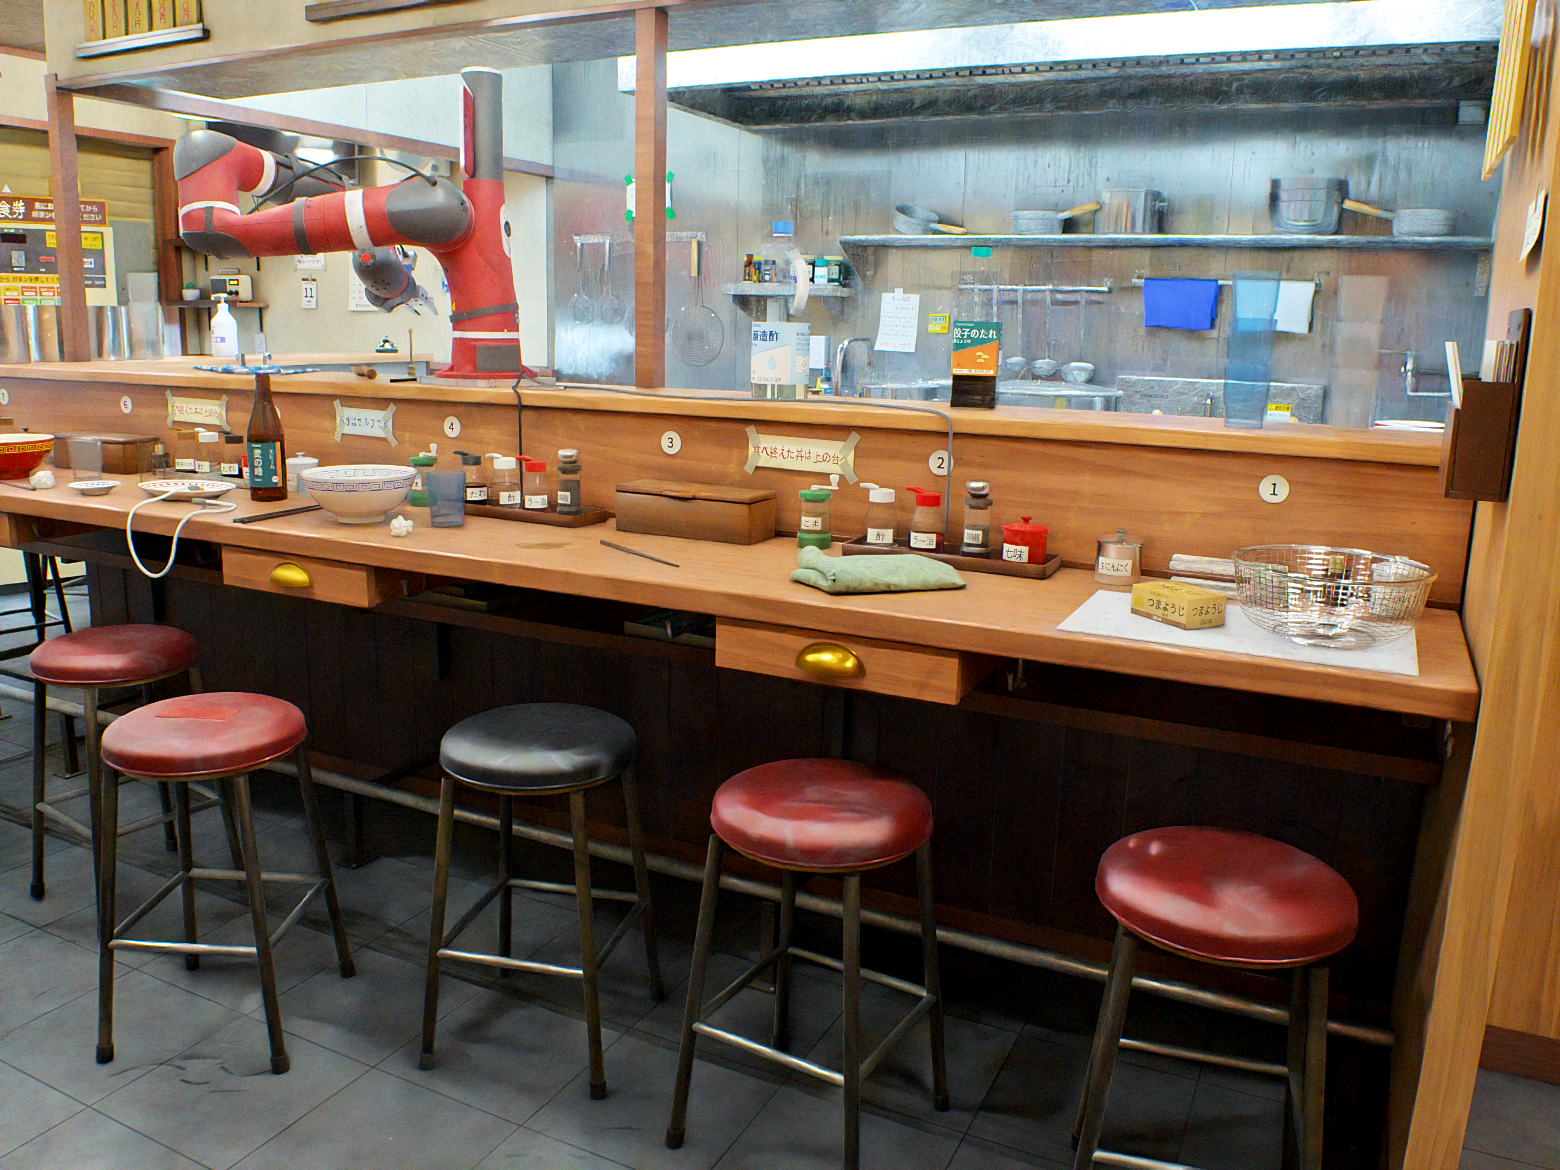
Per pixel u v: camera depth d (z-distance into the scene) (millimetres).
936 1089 1842
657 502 2087
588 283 5062
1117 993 1419
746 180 4661
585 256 5045
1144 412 4053
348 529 2090
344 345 5733
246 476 2548
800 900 2132
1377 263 3750
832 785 1704
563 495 2179
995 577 1815
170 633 2412
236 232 2147
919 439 1979
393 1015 2065
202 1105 1800
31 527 2492
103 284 5021
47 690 3763
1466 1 2816
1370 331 3794
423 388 2407
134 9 2904
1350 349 3830
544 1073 1918
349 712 3009
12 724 3441
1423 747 1756
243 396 2664
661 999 2140
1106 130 4042
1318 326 3860
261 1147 1713
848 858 1555
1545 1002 1904
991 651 1528
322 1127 1764
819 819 1589
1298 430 1816
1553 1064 1910
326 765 3076
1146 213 3837
